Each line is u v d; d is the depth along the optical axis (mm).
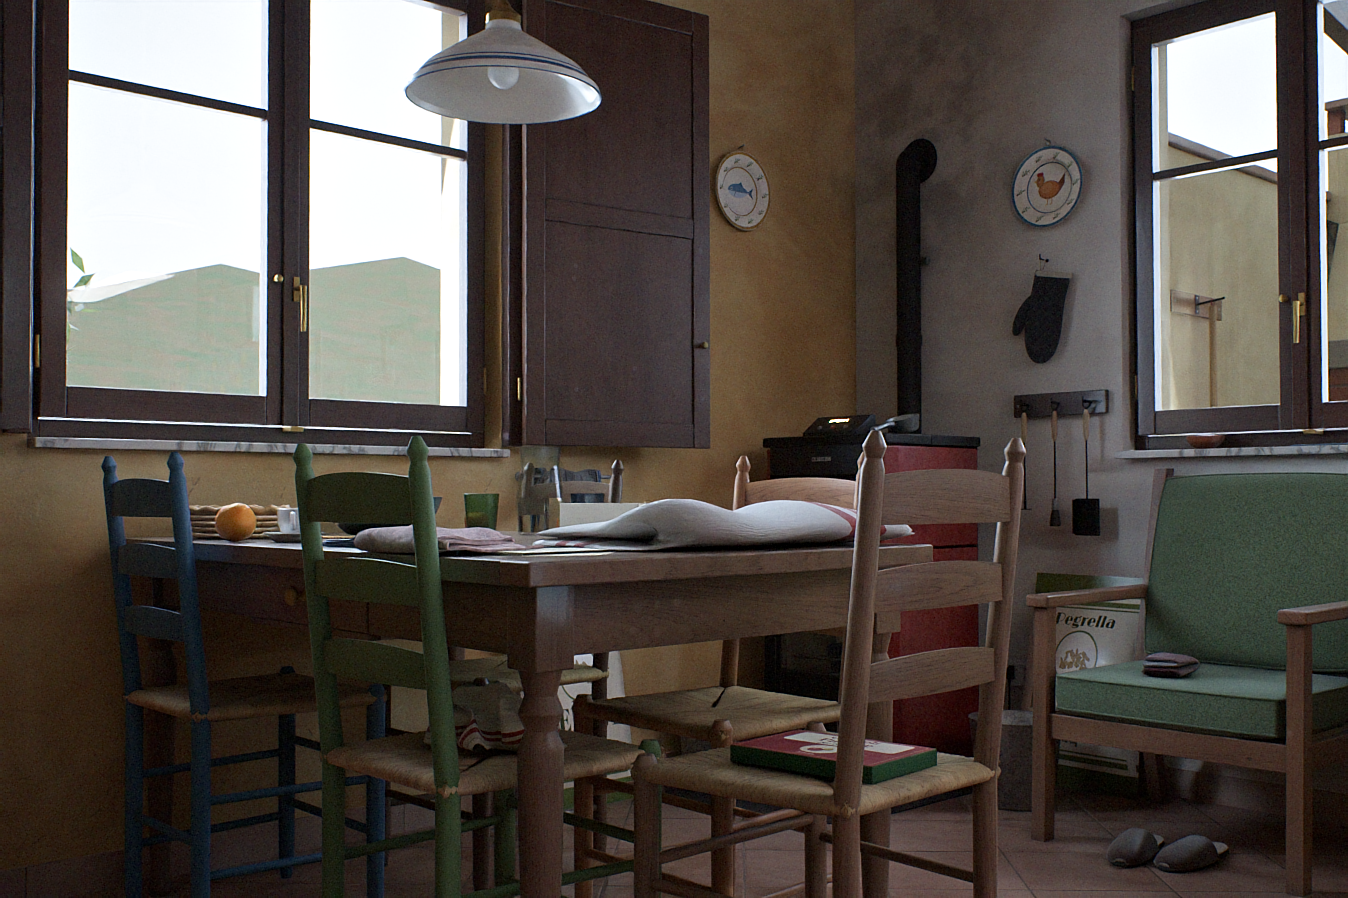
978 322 4264
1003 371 4193
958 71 4334
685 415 3871
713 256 4173
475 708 2087
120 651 2922
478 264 3613
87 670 2875
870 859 2334
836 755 1898
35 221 2890
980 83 4271
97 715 2887
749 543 2127
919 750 1933
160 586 2825
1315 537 3294
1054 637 3311
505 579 1806
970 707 4002
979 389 4258
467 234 3592
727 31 4233
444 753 1847
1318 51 3525
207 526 2729
